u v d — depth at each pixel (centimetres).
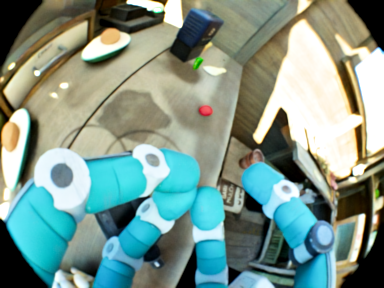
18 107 5.9
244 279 17.6
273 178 6.2
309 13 15.3
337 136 45.1
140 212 6.4
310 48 26.0
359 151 38.6
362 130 27.5
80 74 14.5
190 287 34.5
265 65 41.0
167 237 13.2
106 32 13.5
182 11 32.9
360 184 52.0
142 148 5.1
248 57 37.9
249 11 26.4
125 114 16.5
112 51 15.5
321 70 29.4
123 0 28.3
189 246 13.7
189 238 14.2
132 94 18.0
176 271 11.4
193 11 16.0
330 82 30.1
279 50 33.6
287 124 58.2
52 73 11.5
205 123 22.1
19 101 5.7
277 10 21.5
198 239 6.4
